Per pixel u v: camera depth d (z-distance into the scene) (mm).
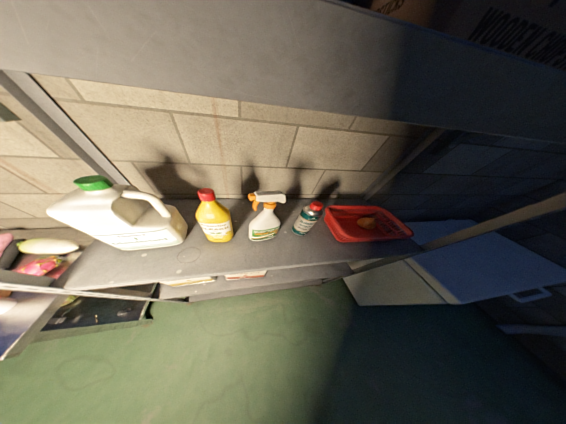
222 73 71
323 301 1335
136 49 61
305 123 482
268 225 452
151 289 1098
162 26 57
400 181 824
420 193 967
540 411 946
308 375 959
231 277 803
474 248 1000
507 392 999
